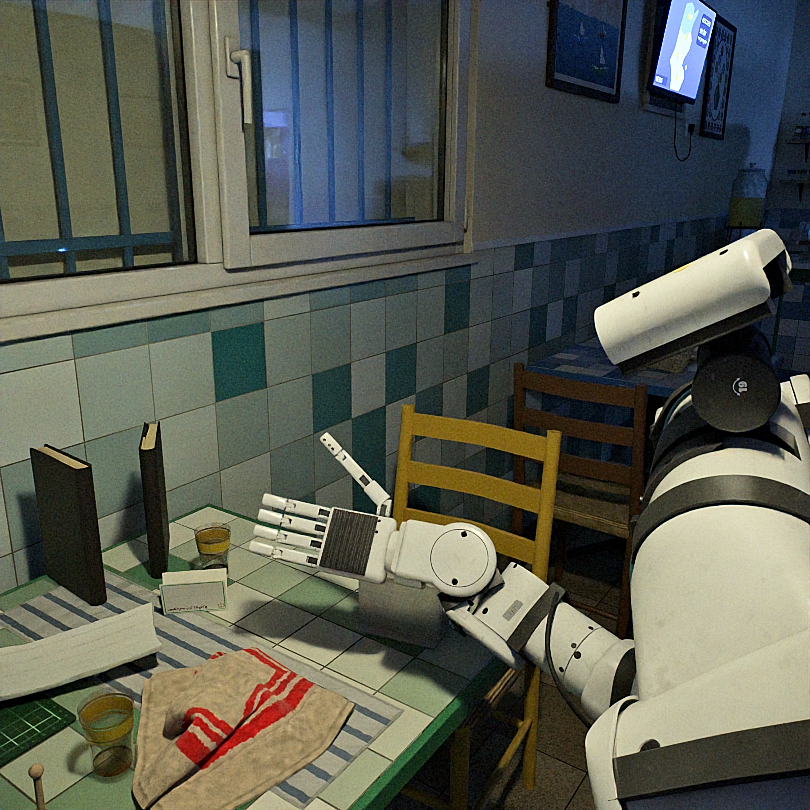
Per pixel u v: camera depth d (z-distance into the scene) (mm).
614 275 3425
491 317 2505
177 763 761
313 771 803
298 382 1762
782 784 259
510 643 817
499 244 2455
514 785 1750
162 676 920
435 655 1002
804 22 5799
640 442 1932
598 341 2980
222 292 1506
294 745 817
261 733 805
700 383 432
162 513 1183
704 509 364
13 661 951
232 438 1616
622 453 3896
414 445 2237
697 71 3705
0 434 1195
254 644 1021
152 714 879
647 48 3280
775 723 268
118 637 986
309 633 1048
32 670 941
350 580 1187
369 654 1003
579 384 1968
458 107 2134
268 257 1619
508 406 2729
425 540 857
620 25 2963
